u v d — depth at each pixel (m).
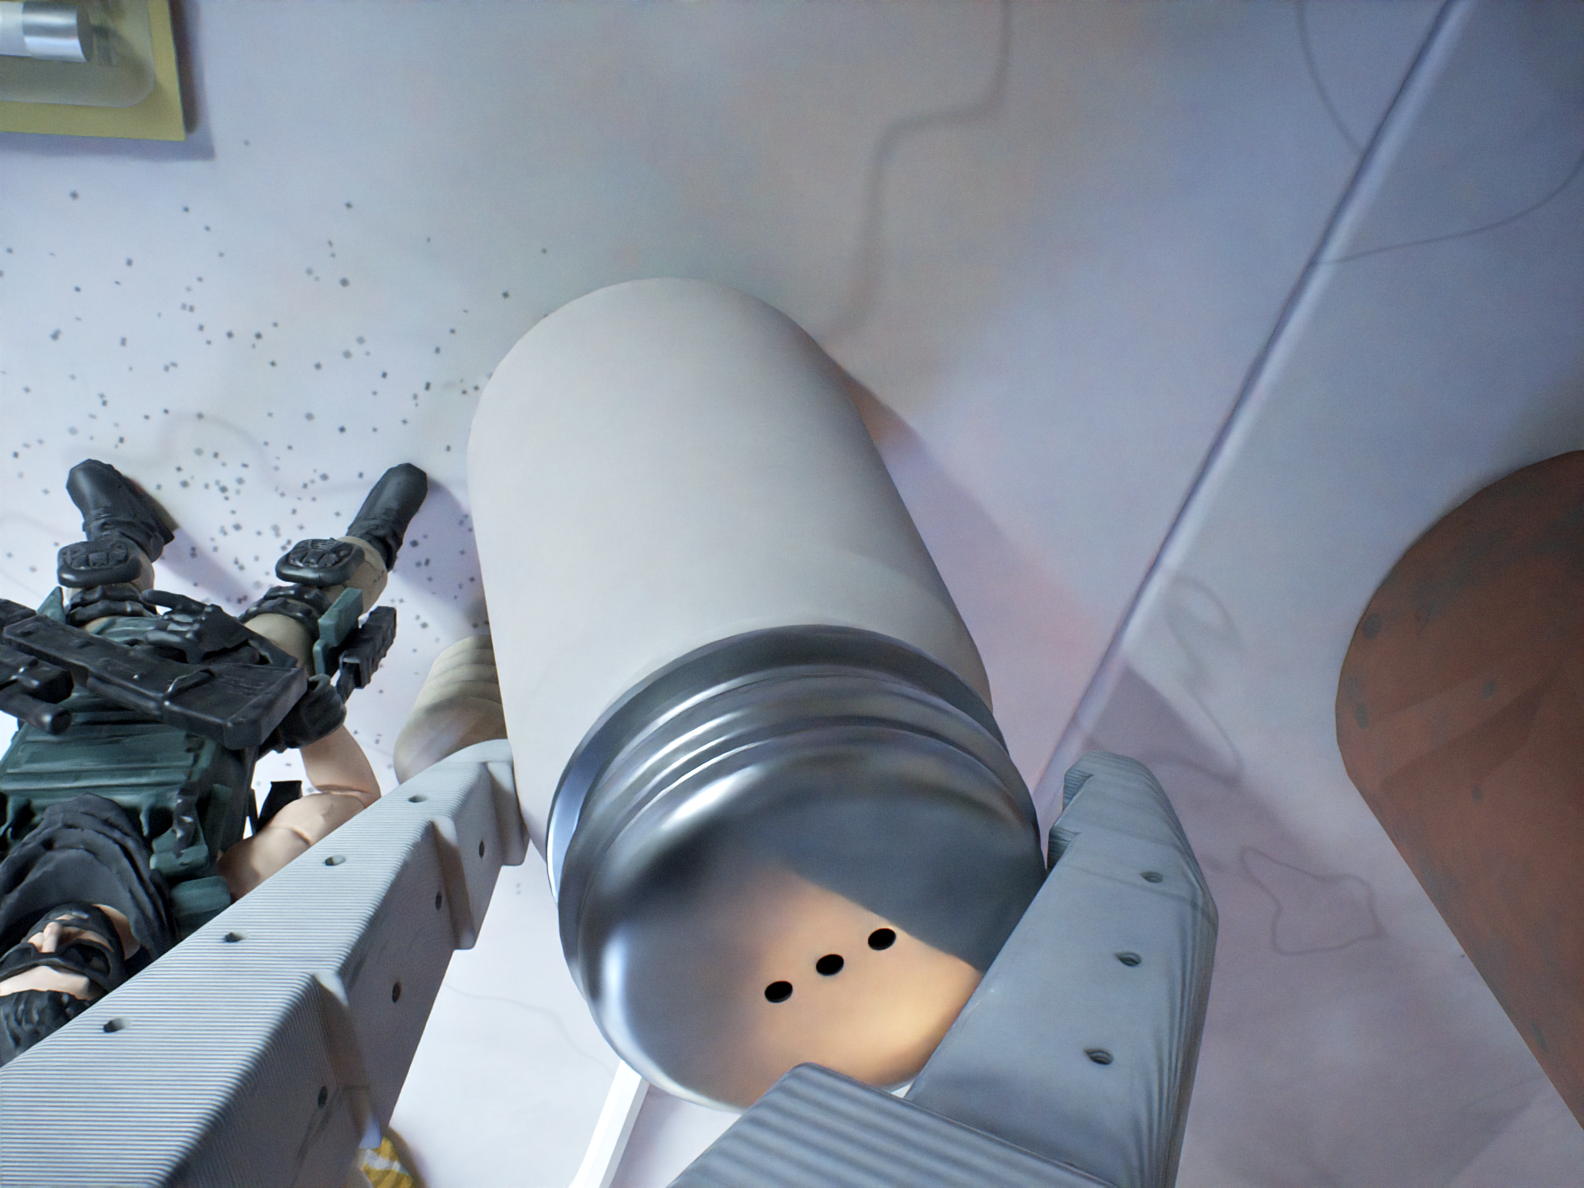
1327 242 0.201
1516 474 0.223
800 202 0.179
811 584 0.108
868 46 0.171
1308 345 0.206
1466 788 0.195
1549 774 0.179
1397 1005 0.286
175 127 0.156
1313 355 0.207
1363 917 0.270
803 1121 0.057
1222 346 0.203
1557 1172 0.330
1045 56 0.177
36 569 0.179
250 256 0.167
